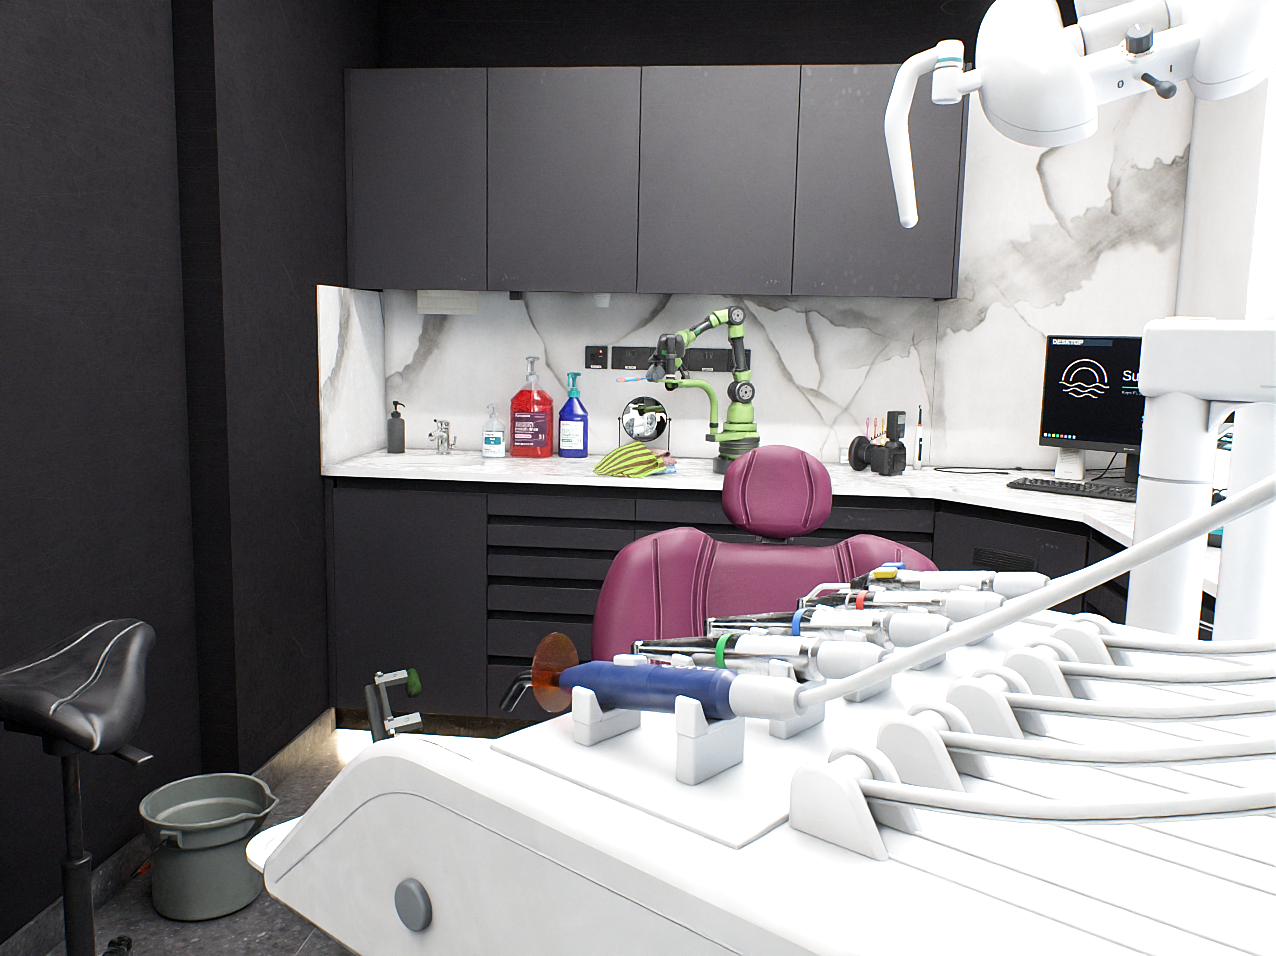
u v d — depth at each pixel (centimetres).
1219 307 336.6
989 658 67.1
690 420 397.8
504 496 349.5
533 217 359.4
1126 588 262.8
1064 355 351.3
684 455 399.9
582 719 51.4
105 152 250.1
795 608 193.8
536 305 398.6
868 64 340.1
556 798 44.2
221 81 279.9
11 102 218.3
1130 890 39.6
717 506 341.6
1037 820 39.3
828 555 196.5
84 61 241.2
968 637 41.1
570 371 400.6
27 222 224.4
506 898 45.2
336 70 354.5
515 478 346.1
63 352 237.6
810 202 348.1
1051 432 356.6
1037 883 40.0
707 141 349.2
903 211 99.0
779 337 389.7
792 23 374.8
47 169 230.0
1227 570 117.5
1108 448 343.9
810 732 54.0
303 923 252.5
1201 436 108.8
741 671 55.9
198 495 293.6
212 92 277.3
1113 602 271.7
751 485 199.0
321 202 346.3
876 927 36.8
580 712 51.5
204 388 289.0
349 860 53.3
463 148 359.0
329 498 356.9
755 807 45.3
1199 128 357.1
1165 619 111.9
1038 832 44.1
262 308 307.8
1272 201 111.1
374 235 366.8
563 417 391.8
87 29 241.8
